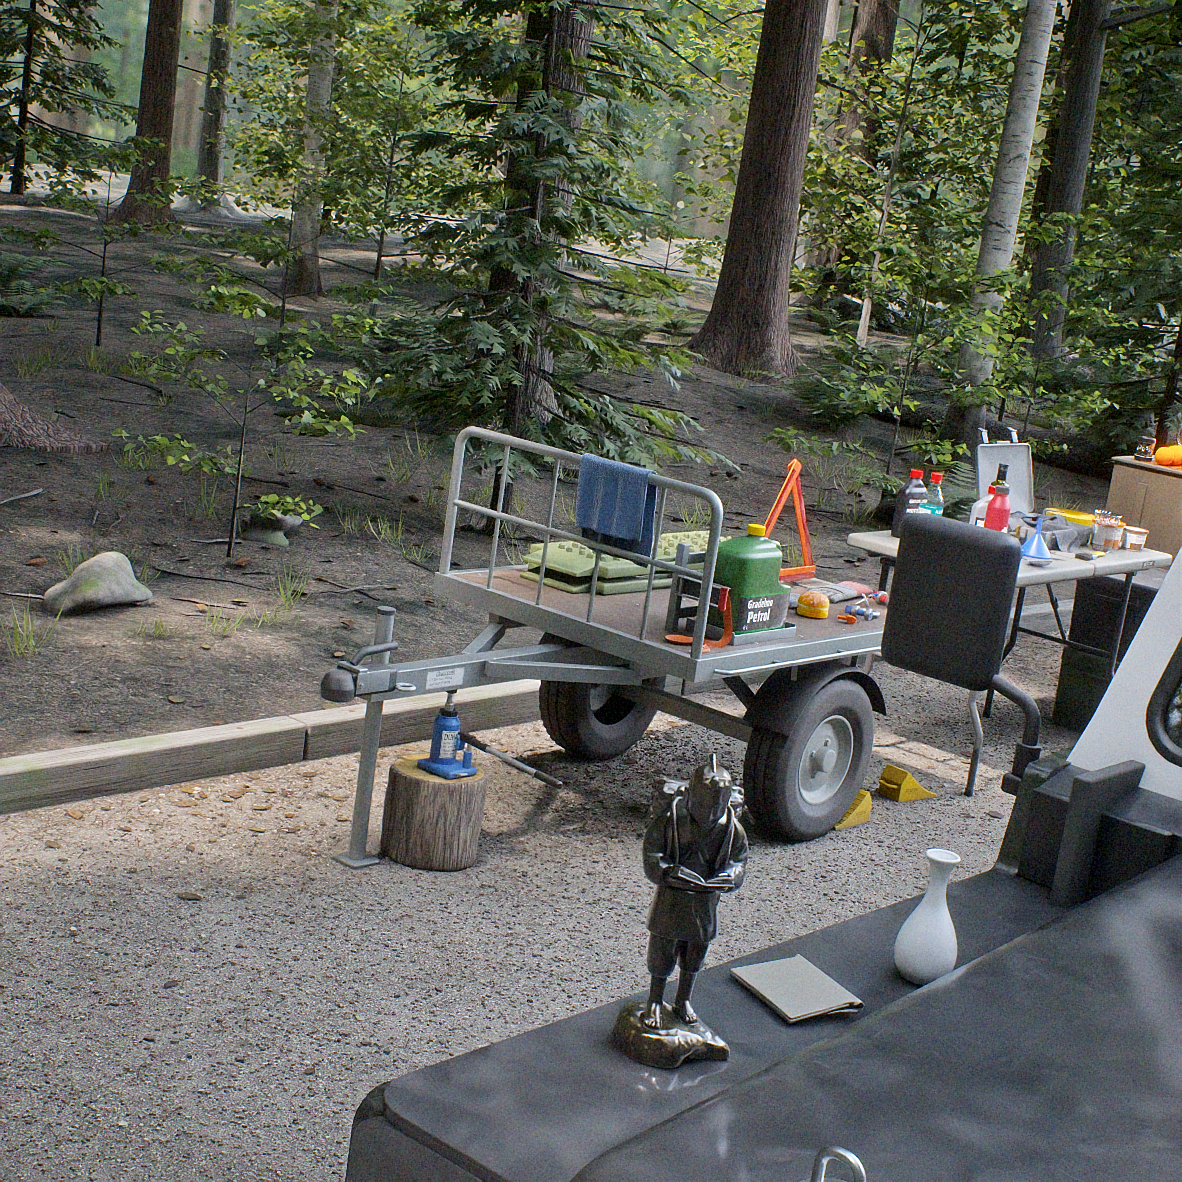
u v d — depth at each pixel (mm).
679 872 1615
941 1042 1669
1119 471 8048
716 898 1697
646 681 6267
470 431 5497
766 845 5620
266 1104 3726
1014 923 2165
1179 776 2284
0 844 4819
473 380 8704
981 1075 1616
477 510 5507
